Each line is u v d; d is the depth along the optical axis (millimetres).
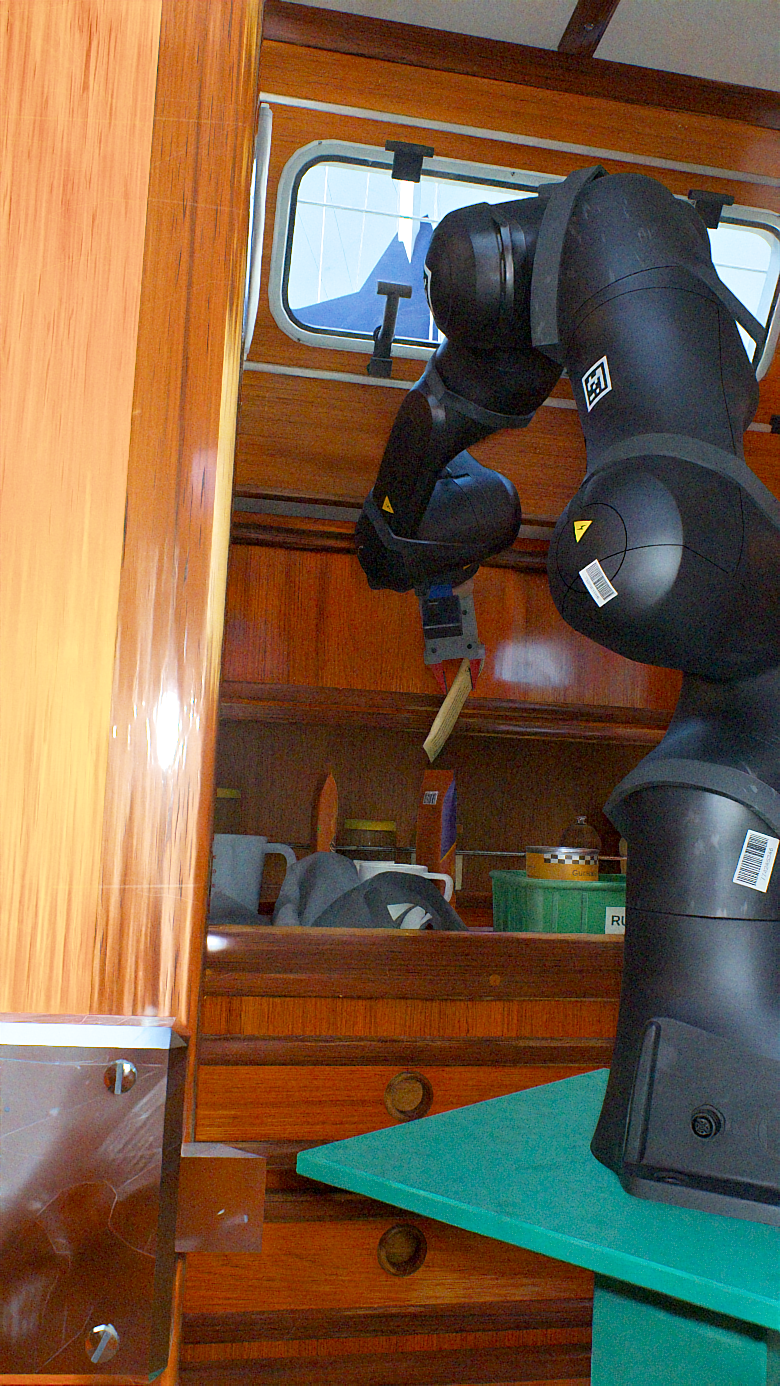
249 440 1377
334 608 1515
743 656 655
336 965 1015
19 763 220
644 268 716
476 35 1226
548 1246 535
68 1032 202
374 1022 1037
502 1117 735
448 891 1291
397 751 1795
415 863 1564
